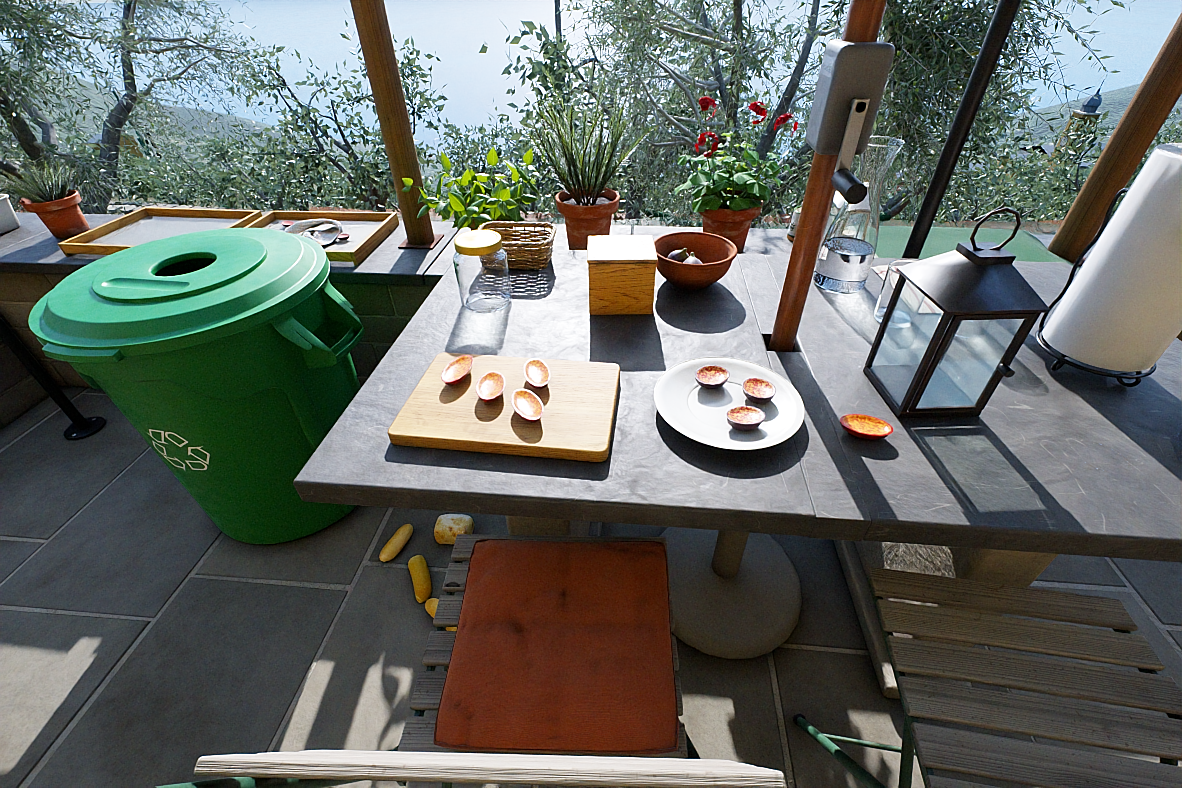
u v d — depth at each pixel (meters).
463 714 0.654
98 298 1.073
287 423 1.259
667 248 1.086
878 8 0.584
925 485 0.631
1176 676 1.157
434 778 0.344
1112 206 0.735
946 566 0.973
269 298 1.113
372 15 1.352
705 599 1.245
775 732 1.082
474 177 1.669
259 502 1.340
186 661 1.213
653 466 0.662
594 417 0.708
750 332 0.912
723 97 5.235
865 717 1.102
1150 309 0.695
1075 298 0.764
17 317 1.863
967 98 0.989
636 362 0.844
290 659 1.215
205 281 1.107
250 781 0.398
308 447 1.333
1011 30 2.860
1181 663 1.179
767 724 1.094
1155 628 1.243
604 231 1.623
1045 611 0.787
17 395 1.909
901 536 0.601
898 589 0.818
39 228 1.927
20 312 1.847
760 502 0.613
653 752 0.628
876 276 1.078
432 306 1.002
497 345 0.890
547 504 0.627
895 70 2.868
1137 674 0.714
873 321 0.936
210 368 1.074
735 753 1.054
